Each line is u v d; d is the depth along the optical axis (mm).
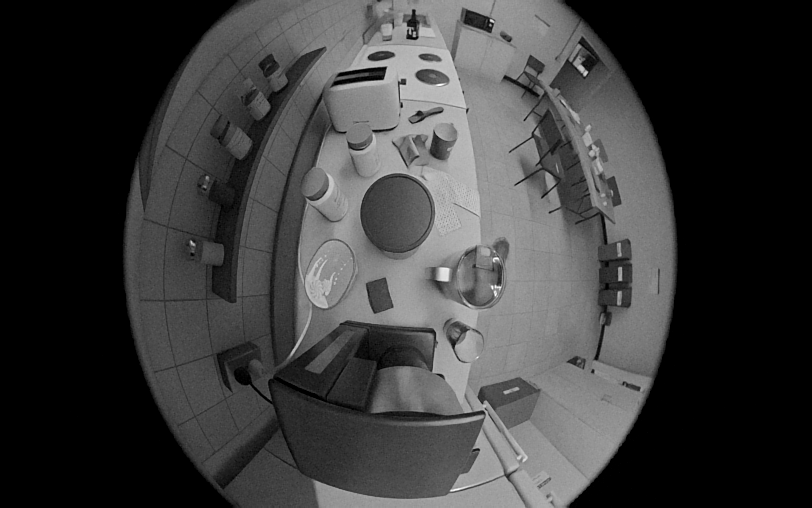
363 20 437
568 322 1269
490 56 1202
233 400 143
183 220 86
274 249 372
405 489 93
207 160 114
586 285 1307
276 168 337
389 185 322
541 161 1010
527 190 1447
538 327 1287
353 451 104
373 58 586
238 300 239
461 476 164
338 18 253
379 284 436
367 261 466
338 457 102
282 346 373
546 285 1333
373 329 404
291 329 432
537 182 1460
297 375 148
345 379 170
